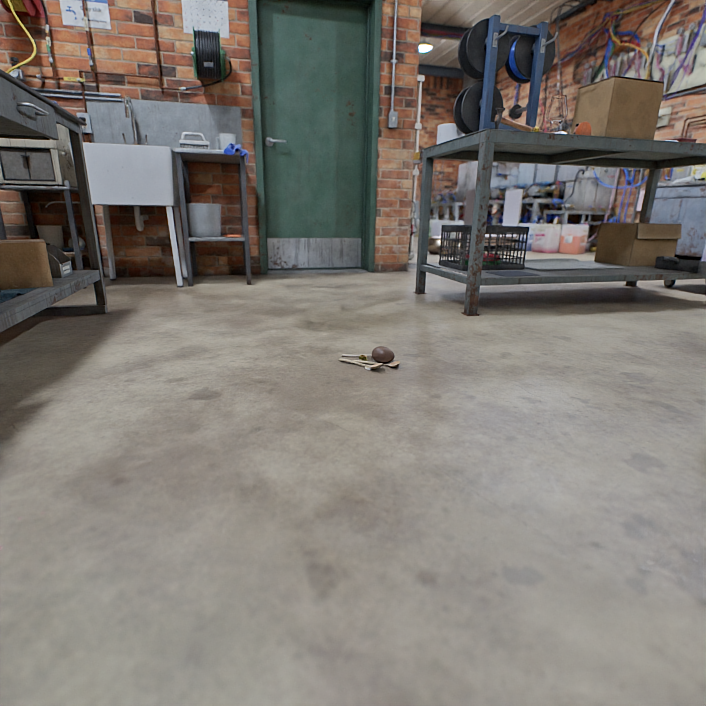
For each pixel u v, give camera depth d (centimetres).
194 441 98.1
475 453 94.7
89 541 68.1
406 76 345.4
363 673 49.1
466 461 91.6
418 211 1034.1
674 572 63.7
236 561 64.6
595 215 668.2
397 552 66.7
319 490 81.4
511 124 210.5
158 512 74.9
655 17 557.2
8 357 151.8
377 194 366.8
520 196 588.7
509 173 778.9
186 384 130.3
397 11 330.3
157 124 312.3
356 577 62.1
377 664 50.1
